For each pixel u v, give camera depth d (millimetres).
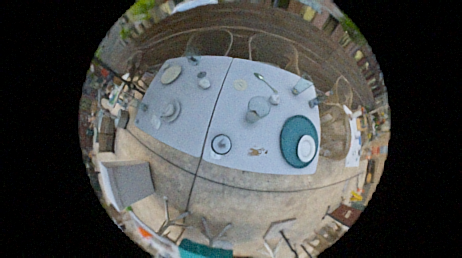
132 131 1134
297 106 461
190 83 495
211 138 416
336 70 631
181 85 494
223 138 412
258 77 493
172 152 1081
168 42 875
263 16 477
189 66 538
